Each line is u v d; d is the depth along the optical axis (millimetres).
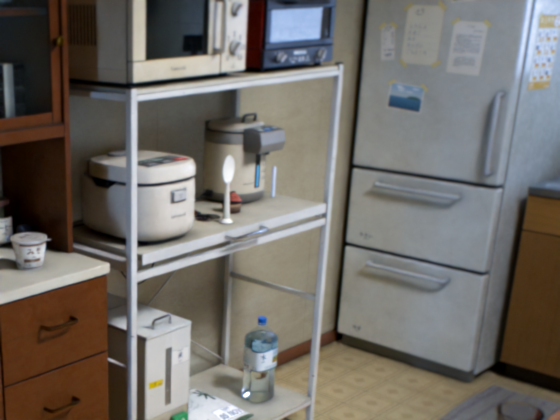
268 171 3368
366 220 3688
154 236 2426
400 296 3660
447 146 3341
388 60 3431
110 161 2458
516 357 3506
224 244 3312
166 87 2271
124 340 2564
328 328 3963
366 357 3838
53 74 2209
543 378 3516
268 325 3646
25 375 2222
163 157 2494
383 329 3763
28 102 2355
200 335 3365
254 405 3107
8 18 2327
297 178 3503
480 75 3180
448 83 3276
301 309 3776
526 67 3129
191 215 2490
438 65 3287
